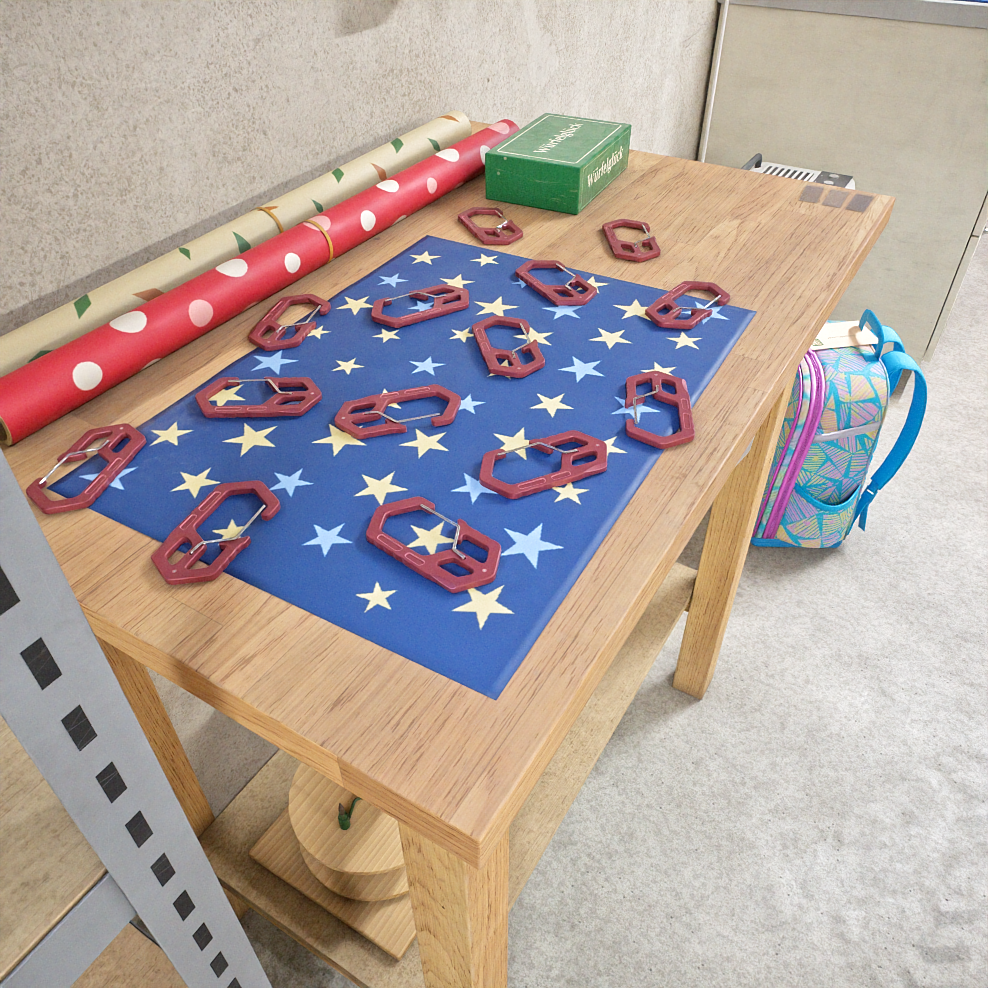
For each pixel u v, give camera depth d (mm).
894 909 1144
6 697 271
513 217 871
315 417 597
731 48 1848
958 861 1193
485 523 509
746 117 1914
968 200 1772
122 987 652
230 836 984
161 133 756
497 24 1144
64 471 553
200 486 539
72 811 315
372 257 800
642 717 1383
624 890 1167
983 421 2011
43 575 267
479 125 1109
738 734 1357
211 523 511
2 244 668
